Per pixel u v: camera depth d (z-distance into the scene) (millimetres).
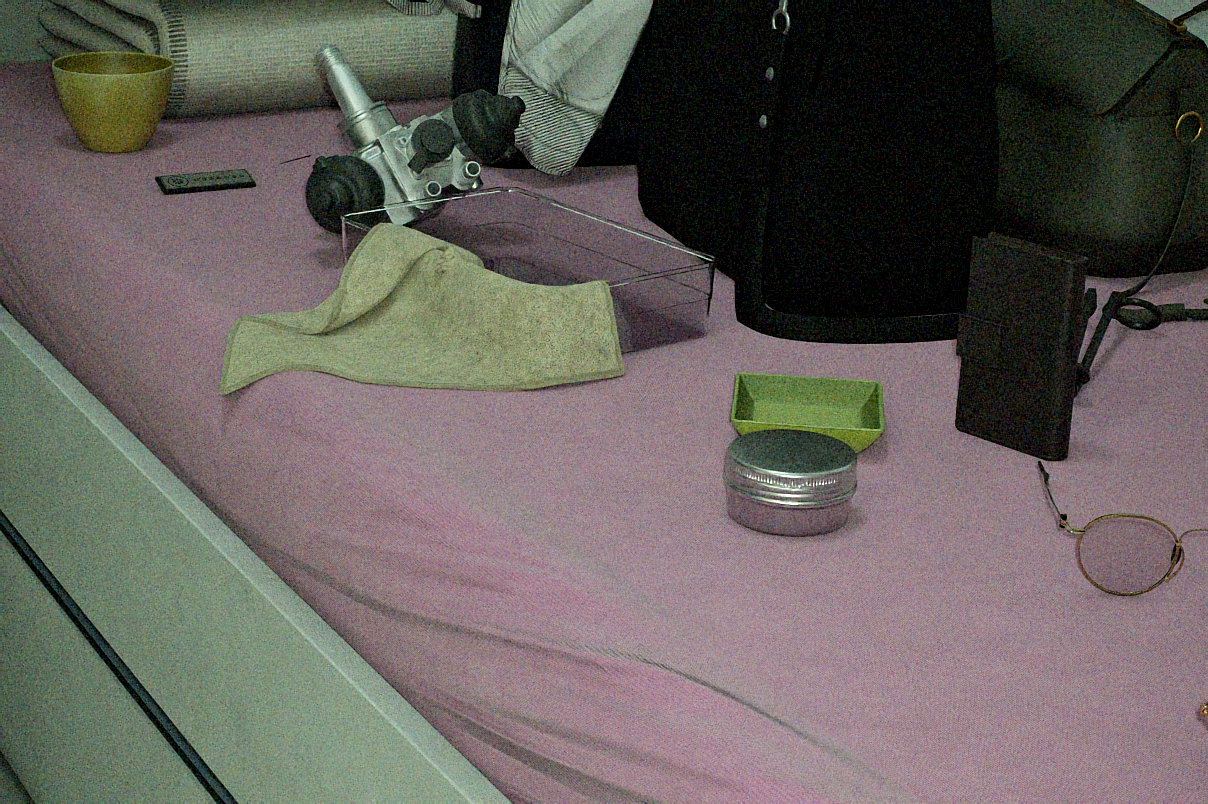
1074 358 1283
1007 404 1312
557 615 1077
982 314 1312
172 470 1500
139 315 1540
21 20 2336
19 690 1843
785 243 1517
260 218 1727
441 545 1166
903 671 1037
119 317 1567
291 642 1276
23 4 2332
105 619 1596
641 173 1761
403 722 1165
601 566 1130
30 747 1837
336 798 1248
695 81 1648
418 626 1170
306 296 1543
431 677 1166
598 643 1048
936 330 1506
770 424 1283
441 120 1610
